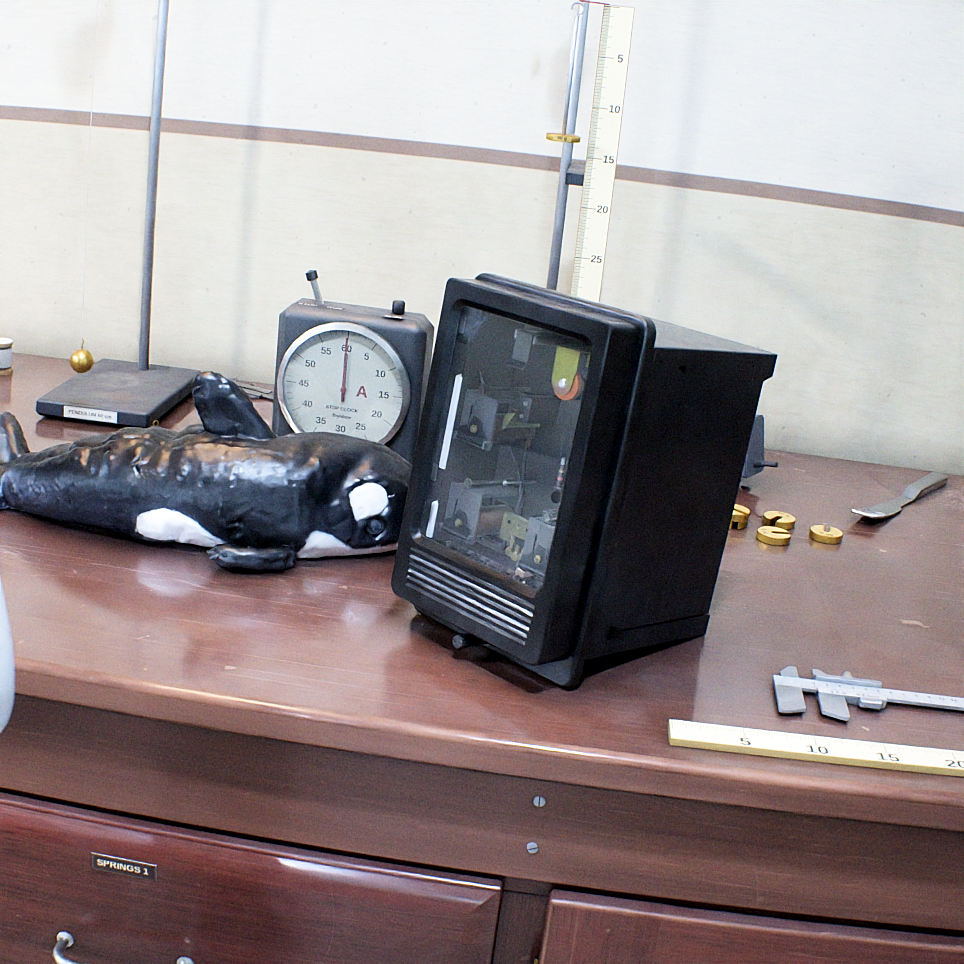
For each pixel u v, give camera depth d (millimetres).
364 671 980
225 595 1080
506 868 955
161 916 989
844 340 1595
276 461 1145
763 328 1603
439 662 1006
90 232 1670
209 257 1661
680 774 896
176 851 974
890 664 1074
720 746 914
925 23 1475
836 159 1535
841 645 1101
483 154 1584
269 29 1571
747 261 1583
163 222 1655
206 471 1135
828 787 888
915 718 985
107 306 1695
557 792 932
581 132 1563
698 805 922
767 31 1502
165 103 1611
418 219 1616
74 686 934
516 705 953
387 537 1176
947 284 1559
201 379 1151
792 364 1611
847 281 1574
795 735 933
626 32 1303
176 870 975
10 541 1135
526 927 977
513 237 1609
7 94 1630
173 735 957
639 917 938
